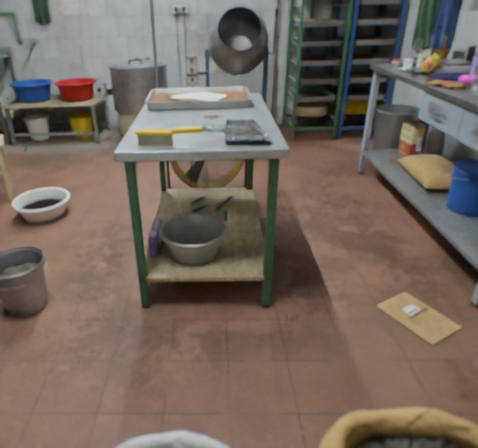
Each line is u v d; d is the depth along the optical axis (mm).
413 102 3674
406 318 1873
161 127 1896
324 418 1449
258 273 1914
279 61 4539
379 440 775
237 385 1585
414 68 2644
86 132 4373
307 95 4414
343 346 1745
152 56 4548
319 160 3762
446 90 2140
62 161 3953
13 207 2770
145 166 3761
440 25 3163
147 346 1780
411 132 3015
